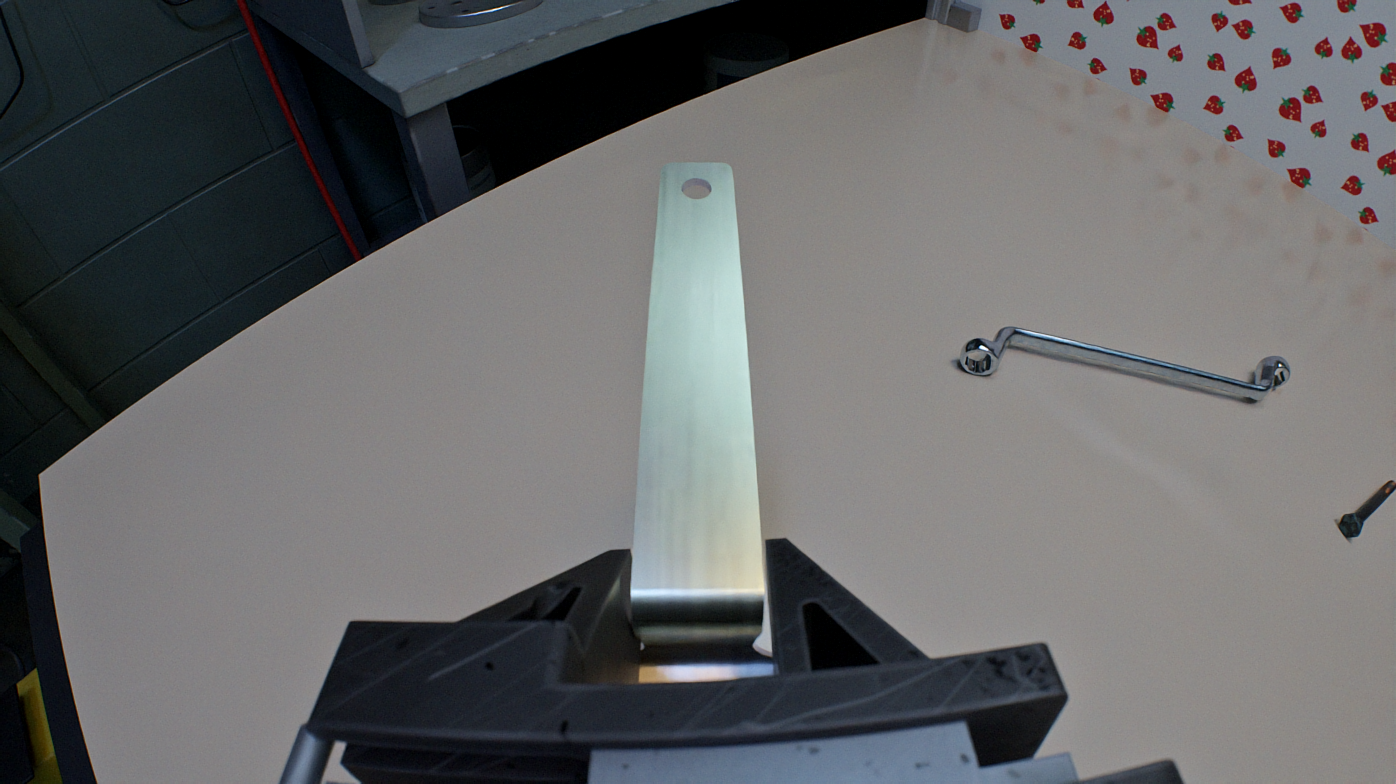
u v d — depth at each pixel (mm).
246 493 383
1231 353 465
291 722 293
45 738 749
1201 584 340
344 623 331
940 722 62
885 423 420
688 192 585
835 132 662
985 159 638
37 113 722
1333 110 579
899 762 60
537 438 413
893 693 64
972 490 387
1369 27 489
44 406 974
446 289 505
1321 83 574
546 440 412
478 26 614
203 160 1010
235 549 356
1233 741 278
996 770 62
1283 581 335
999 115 708
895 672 66
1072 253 539
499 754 71
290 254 1267
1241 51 635
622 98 1686
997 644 326
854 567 357
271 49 938
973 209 576
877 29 1599
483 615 93
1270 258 555
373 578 349
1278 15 571
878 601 344
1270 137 666
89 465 392
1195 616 327
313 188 1223
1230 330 482
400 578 350
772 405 430
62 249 874
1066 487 387
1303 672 296
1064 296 502
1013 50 860
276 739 286
